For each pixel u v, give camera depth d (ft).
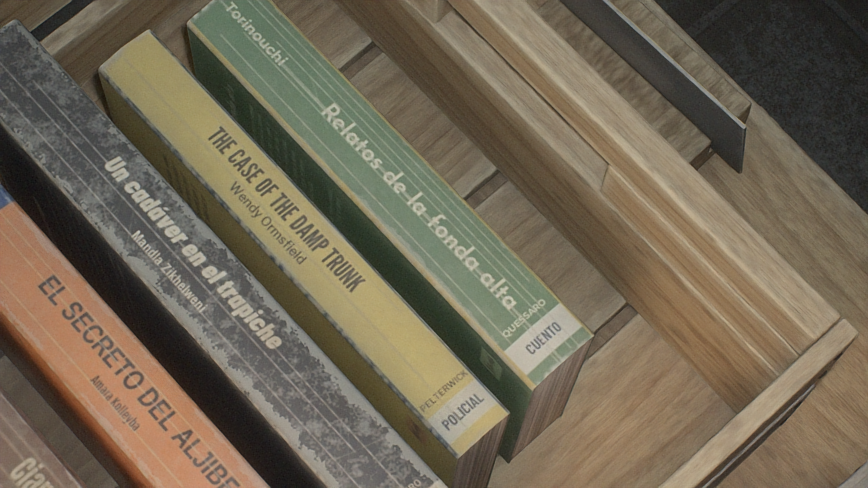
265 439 2.162
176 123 2.243
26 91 2.152
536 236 2.650
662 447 2.555
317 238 2.201
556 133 2.455
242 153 2.234
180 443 2.030
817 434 2.598
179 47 2.725
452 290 2.226
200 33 2.326
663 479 2.541
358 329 2.168
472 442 2.128
